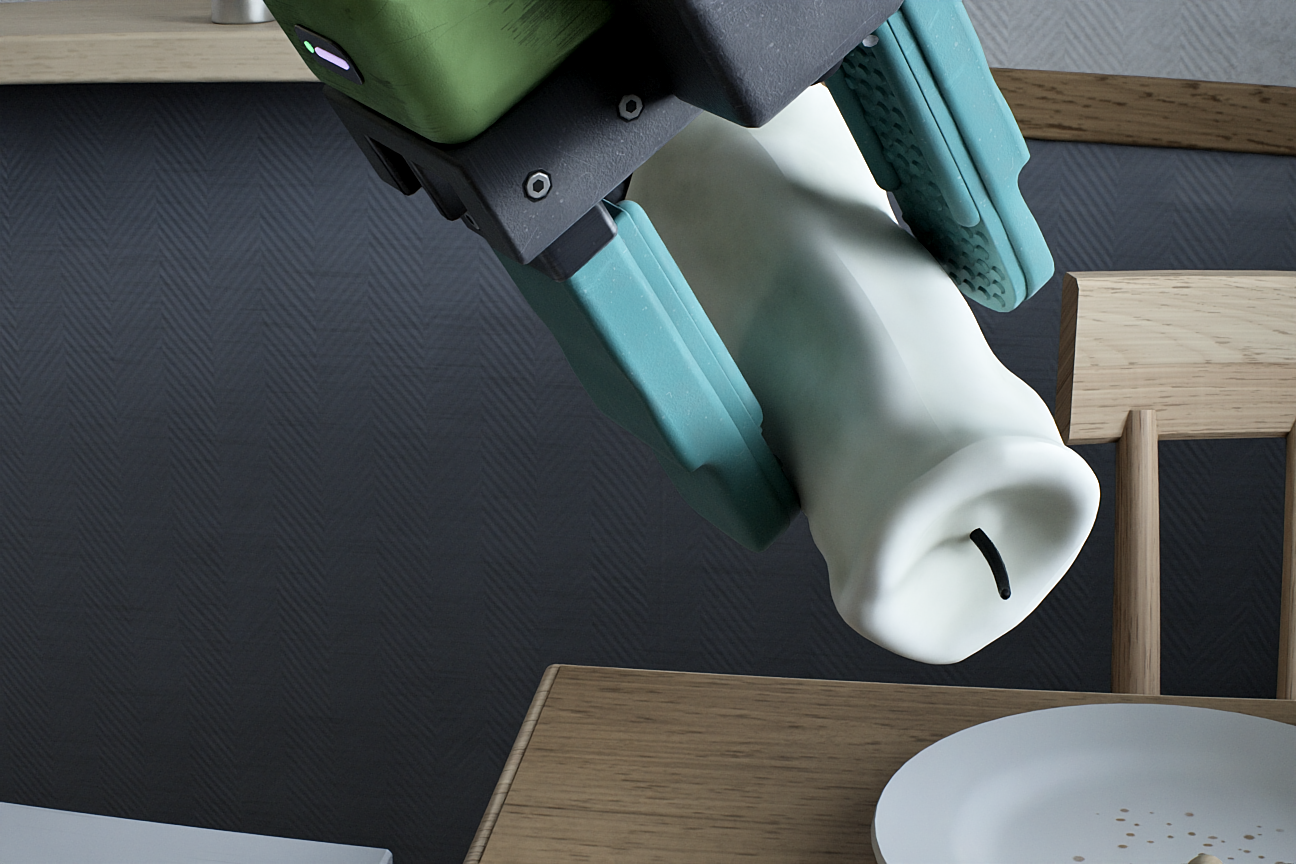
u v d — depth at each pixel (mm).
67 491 1403
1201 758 669
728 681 763
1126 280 907
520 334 1325
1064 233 1257
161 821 1471
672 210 389
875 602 329
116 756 1460
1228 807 647
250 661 1421
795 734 720
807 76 282
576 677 766
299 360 1351
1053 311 1272
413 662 1403
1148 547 923
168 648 1428
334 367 1349
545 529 1361
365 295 1331
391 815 1441
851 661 1359
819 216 368
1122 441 926
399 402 1350
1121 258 1256
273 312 1344
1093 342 911
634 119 296
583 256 310
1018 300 366
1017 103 1228
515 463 1351
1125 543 925
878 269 358
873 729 724
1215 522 1297
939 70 334
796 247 363
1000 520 338
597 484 1347
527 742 716
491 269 1315
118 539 1408
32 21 1174
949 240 368
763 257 367
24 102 1325
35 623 1438
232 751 1445
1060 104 1224
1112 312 908
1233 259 1246
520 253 294
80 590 1424
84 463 1395
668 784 684
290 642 1412
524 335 1325
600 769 694
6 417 1393
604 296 316
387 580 1388
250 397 1363
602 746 711
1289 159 1222
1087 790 661
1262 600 1307
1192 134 1217
